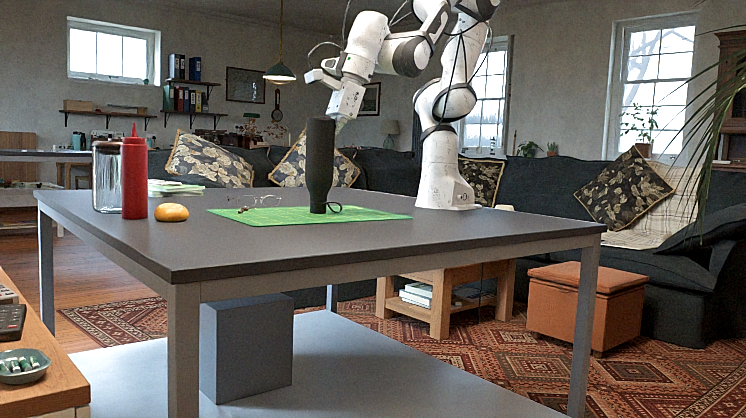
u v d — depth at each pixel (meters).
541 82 6.662
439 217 1.478
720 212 2.856
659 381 2.370
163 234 1.021
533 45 6.723
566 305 2.700
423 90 1.727
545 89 6.625
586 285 1.493
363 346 2.029
